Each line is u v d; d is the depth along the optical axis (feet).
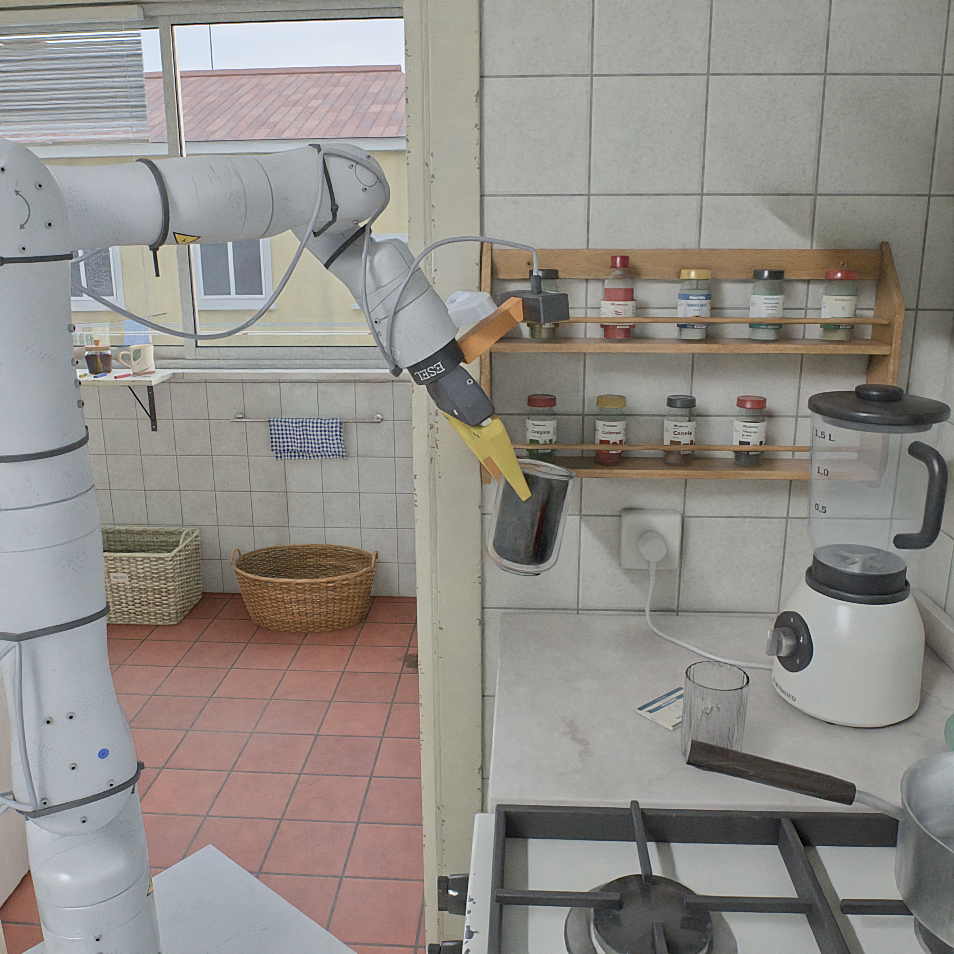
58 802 2.098
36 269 1.839
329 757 8.196
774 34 3.581
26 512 1.922
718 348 3.691
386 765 8.068
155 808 7.443
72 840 2.306
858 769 2.982
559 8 3.608
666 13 3.587
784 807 2.812
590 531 4.201
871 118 3.641
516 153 3.771
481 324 2.873
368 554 11.296
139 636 10.722
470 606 4.299
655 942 2.135
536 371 4.015
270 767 8.039
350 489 11.543
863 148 3.675
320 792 7.671
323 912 6.275
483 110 3.733
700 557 4.200
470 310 2.723
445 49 3.641
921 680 3.579
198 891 3.070
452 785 4.575
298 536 11.764
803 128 3.670
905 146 3.661
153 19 10.410
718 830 2.659
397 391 11.158
